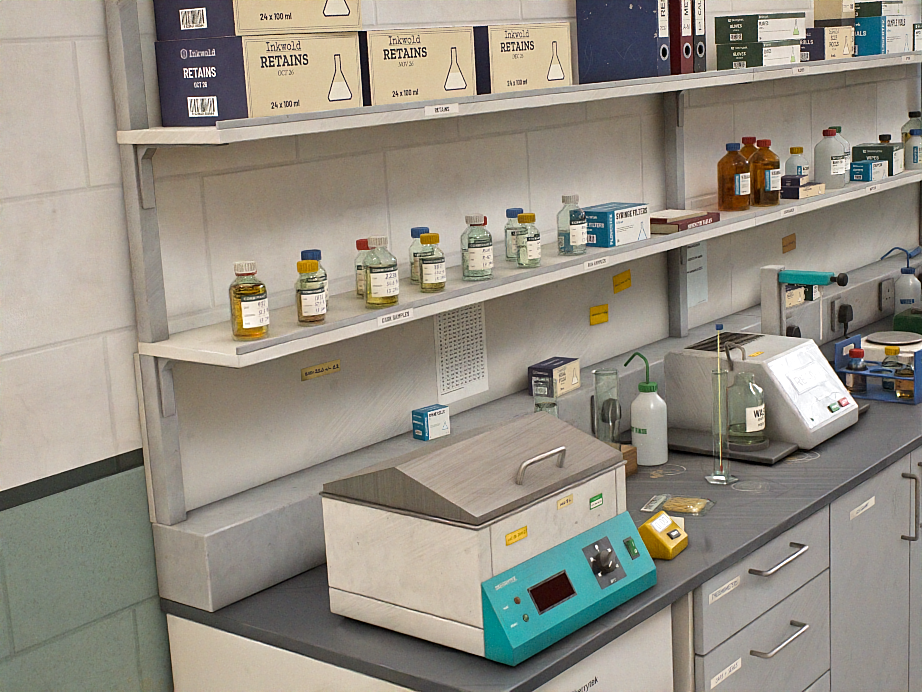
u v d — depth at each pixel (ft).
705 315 12.075
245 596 7.700
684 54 10.101
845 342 11.233
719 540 8.180
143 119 7.257
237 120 6.873
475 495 6.784
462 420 9.421
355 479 7.078
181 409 7.755
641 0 9.793
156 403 7.491
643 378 10.648
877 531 9.894
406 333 9.133
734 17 11.282
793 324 12.402
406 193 9.100
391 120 7.715
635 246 9.704
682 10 10.036
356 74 7.591
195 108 7.200
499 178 9.827
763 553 8.576
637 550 7.455
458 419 9.452
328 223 8.580
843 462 9.497
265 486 8.225
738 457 9.599
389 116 7.700
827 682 9.457
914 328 12.763
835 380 10.285
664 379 10.311
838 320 13.088
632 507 8.834
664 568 7.800
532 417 7.670
